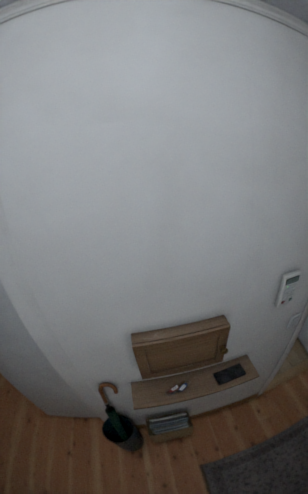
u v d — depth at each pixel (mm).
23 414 1067
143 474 719
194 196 511
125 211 496
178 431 885
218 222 551
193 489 574
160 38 332
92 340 646
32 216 455
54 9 230
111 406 823
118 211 493
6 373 846
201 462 784
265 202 554
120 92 382
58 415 1141
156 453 892
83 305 582
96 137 416
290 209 580
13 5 165
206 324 665
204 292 639
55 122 381
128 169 459
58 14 243
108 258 536
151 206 503
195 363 711
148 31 318
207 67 380
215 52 362
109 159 442
